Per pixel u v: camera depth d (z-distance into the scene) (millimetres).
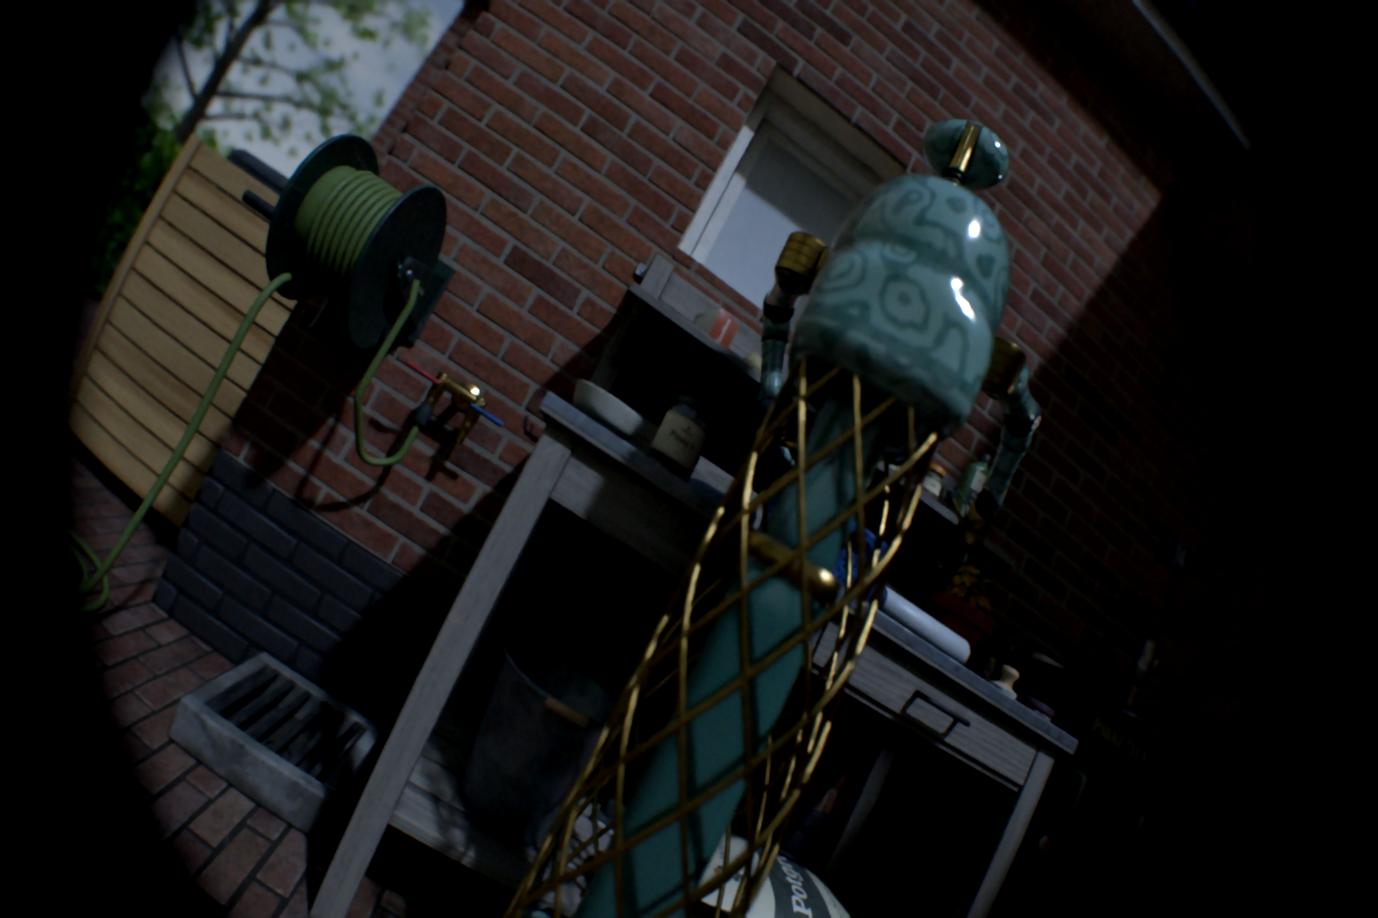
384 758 823
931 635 1128
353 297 1031
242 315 1601
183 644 1161
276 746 980
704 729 666
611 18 1513
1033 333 1766
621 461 904
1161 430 1886
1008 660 1241
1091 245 1847
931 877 1446
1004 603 1696
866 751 1577
